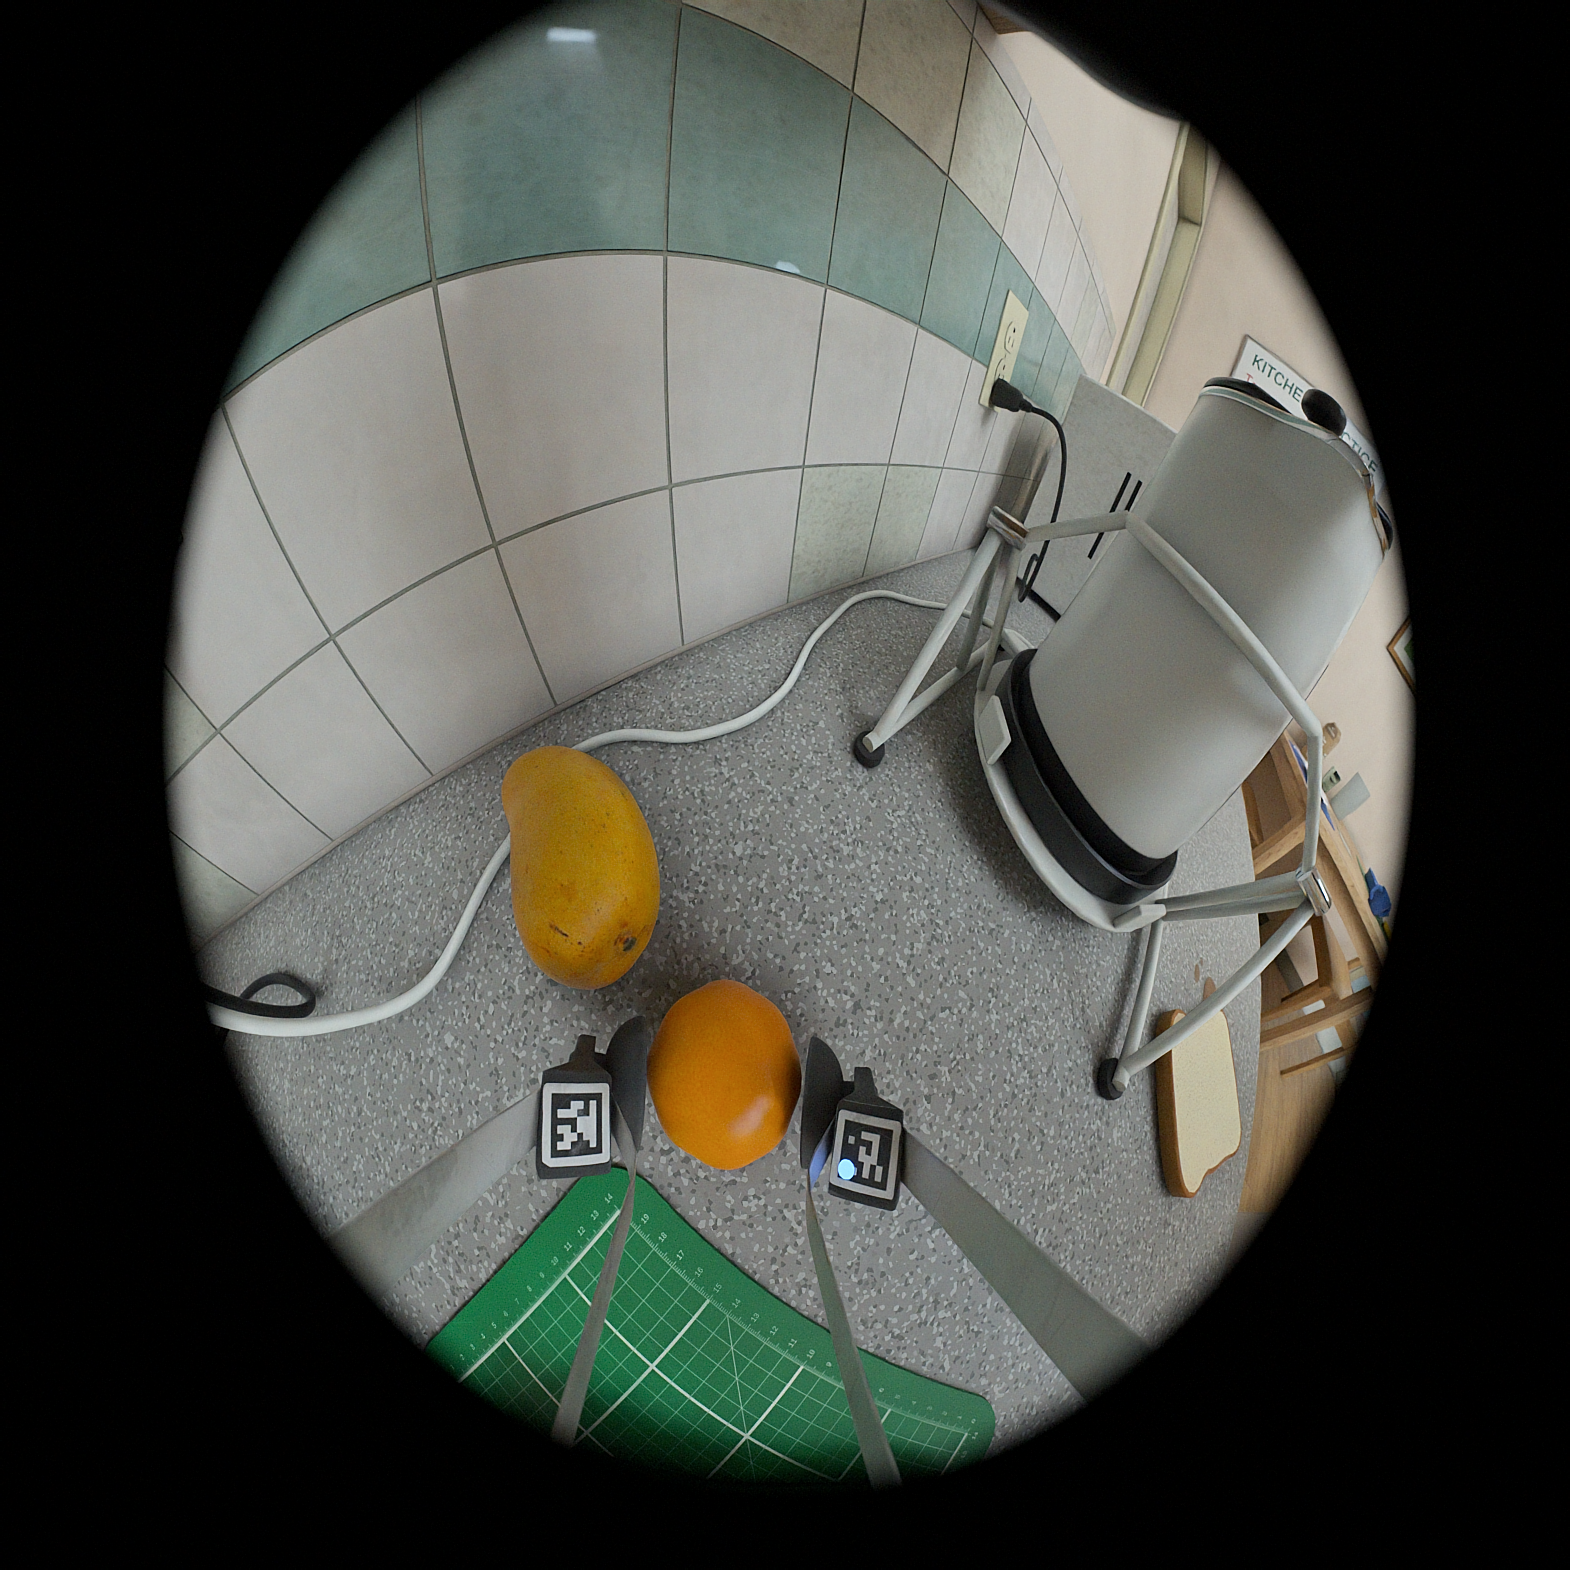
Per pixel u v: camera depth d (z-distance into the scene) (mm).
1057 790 163
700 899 164
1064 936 167
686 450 175
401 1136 58
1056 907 178
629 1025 91
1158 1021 126
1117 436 251
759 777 210
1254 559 57
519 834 112
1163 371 742
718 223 102
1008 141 100
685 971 144
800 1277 72
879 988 149
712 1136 75
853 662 283
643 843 132
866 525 315
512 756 189
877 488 292
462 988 110
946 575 412
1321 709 471
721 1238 79
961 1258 73
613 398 133
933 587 385
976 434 329
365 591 91
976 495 413
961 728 257
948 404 274
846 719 246
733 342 149
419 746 148
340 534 70
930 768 231
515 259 68
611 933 107
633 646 233
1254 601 60
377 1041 76
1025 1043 132
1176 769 103
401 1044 82
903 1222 86
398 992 94
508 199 50
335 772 106
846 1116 69
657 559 206
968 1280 66
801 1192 94
